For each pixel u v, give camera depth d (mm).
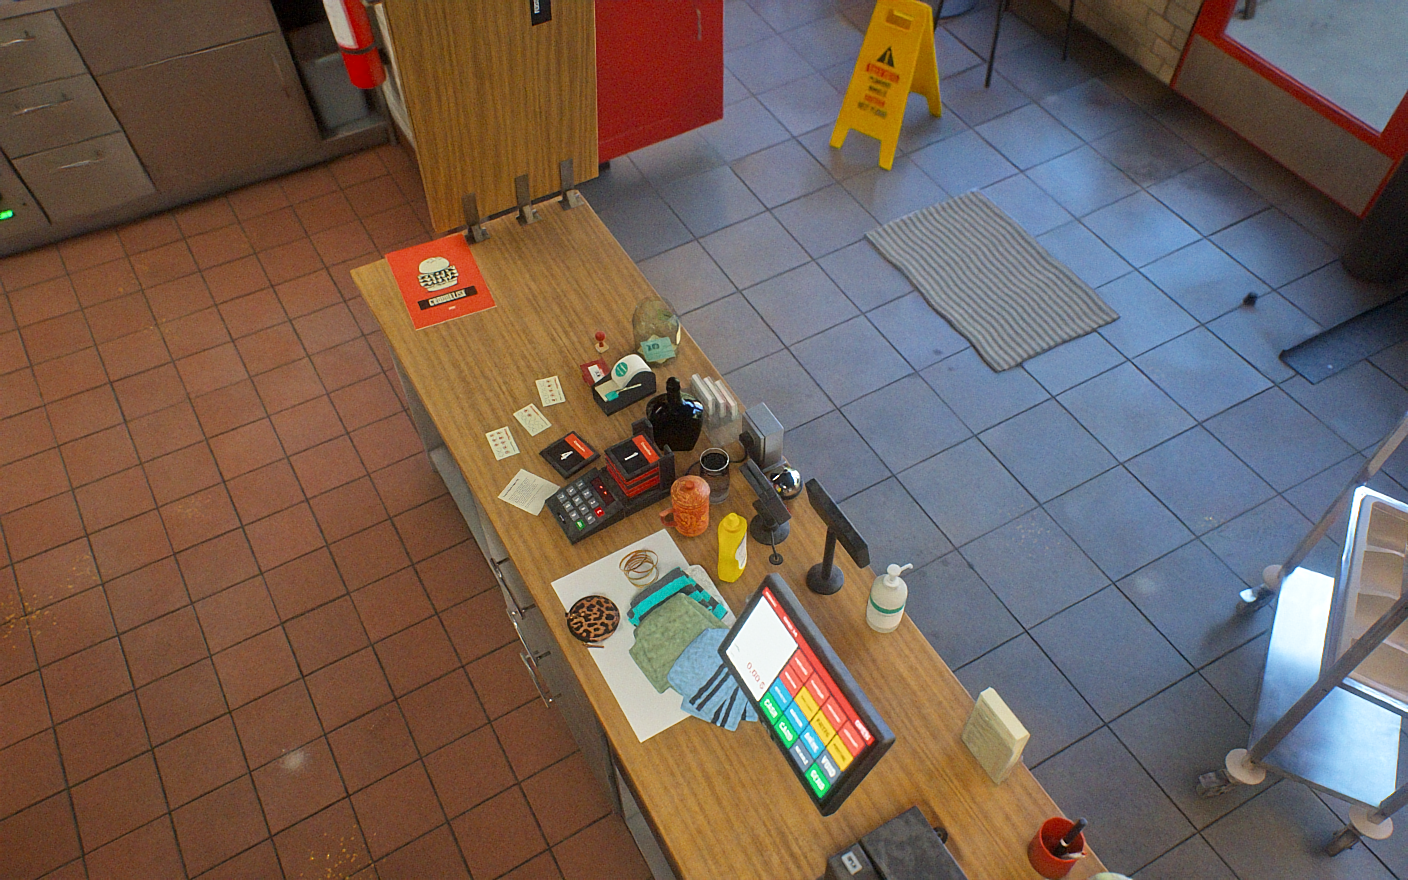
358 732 3186
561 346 2839
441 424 2688
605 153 4520
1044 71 5020
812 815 2121
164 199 4464
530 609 2494
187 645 3355
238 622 3398
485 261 3024
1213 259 4305
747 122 4833
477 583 3471
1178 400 3895
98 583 3485
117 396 3930
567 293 2951
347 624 3390
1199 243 4358
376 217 4478
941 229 4414
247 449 3787
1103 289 4218
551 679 2943
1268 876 2956
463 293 2949
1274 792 3084
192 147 4301
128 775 3127
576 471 2590
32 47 3825
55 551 3555
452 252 3042
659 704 2253
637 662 2298
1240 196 4511
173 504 3655
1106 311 4136
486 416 2703
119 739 3187
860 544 2178
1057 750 3146
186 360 4024
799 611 1988
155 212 4489
